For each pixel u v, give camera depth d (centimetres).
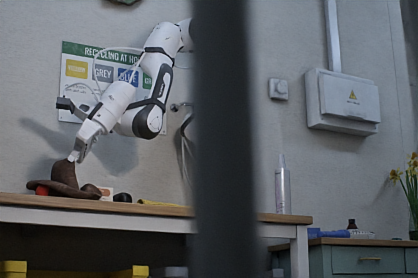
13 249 208.2
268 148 270.7
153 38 216.5
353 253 237.1
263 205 262.8
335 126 282.8
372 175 297.9
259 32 283.0
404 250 251.6
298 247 216.3
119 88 205.1
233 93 10.9
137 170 237.9
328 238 230.9
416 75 14.6
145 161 240.5
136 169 237.8
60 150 224.6
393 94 318.3
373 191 296.0
